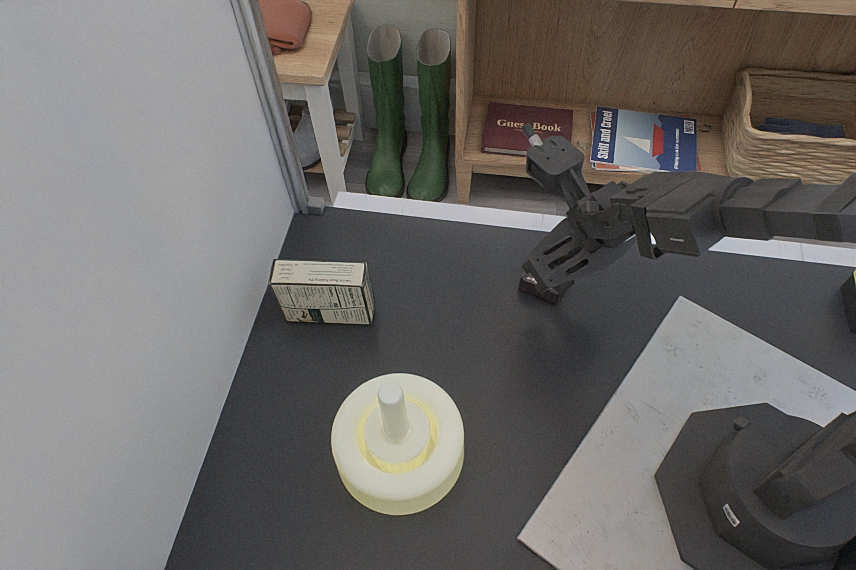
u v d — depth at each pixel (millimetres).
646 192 557
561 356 786
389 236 891
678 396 745
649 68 1696
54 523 480
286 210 886
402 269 861
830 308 815
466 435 734
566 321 812
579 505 680
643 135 1721
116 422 544
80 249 471
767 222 462
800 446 626
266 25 1499
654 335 789
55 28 419
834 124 1720
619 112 1771
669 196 528
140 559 612
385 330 810
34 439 448
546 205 1852
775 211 451
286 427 743
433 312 823
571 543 660
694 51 1638
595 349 790
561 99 1818
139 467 589
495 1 1604
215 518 689
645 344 792
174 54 562
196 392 684
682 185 536
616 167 1669
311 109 1577
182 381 651
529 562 659
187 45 581
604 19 1602
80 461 502
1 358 409
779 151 1544
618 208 582
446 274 855
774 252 867
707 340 784
